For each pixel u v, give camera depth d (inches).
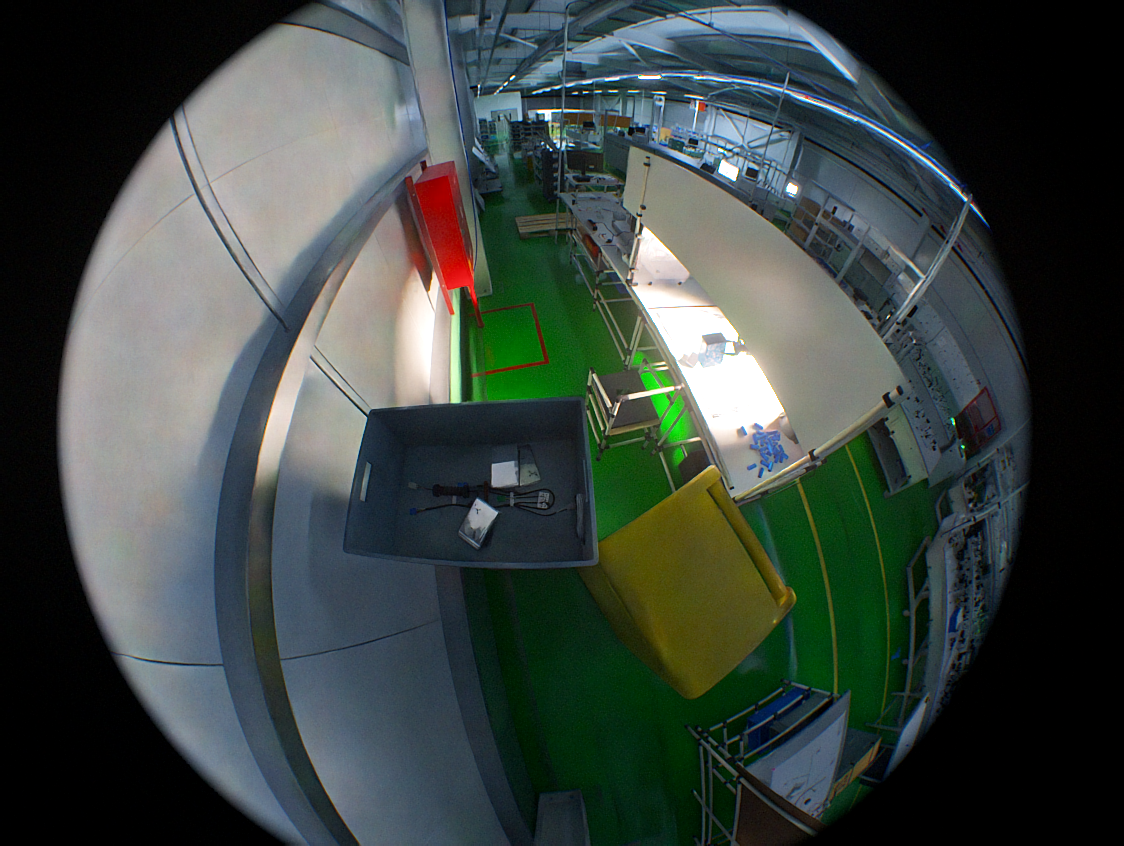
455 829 13.91
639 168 57.26
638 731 56.38
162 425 8.31
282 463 23.45
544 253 166.41
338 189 32.22
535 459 35.37
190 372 11.40
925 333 90.03
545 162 179.80
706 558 38.49
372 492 27.80
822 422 30.22
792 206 214.89
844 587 66.90
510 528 31.61
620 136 231.56
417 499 33.42
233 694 6.08
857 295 91.34
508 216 201.42
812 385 31.20
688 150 311.69
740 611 33.71
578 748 54.79
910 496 76.08
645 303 84.72
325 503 29.87
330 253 30.79
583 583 82.51
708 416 65.12
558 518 31.95
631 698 63.06
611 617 62.23
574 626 76.24
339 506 32.73
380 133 42.99
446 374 85.02
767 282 34.79
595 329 131.04
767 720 39.11
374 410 28.71
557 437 35.49
